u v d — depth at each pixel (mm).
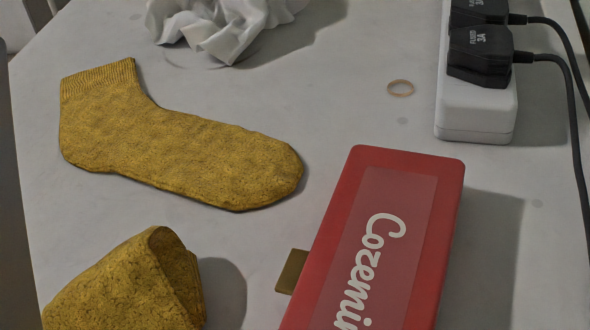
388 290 289
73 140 449
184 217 387
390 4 571
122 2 644
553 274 322
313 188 394
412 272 295
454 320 309
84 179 426
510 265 331
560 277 320
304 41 534
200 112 471
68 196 414
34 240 385
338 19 559
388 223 321
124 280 307
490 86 395
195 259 355
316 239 319
